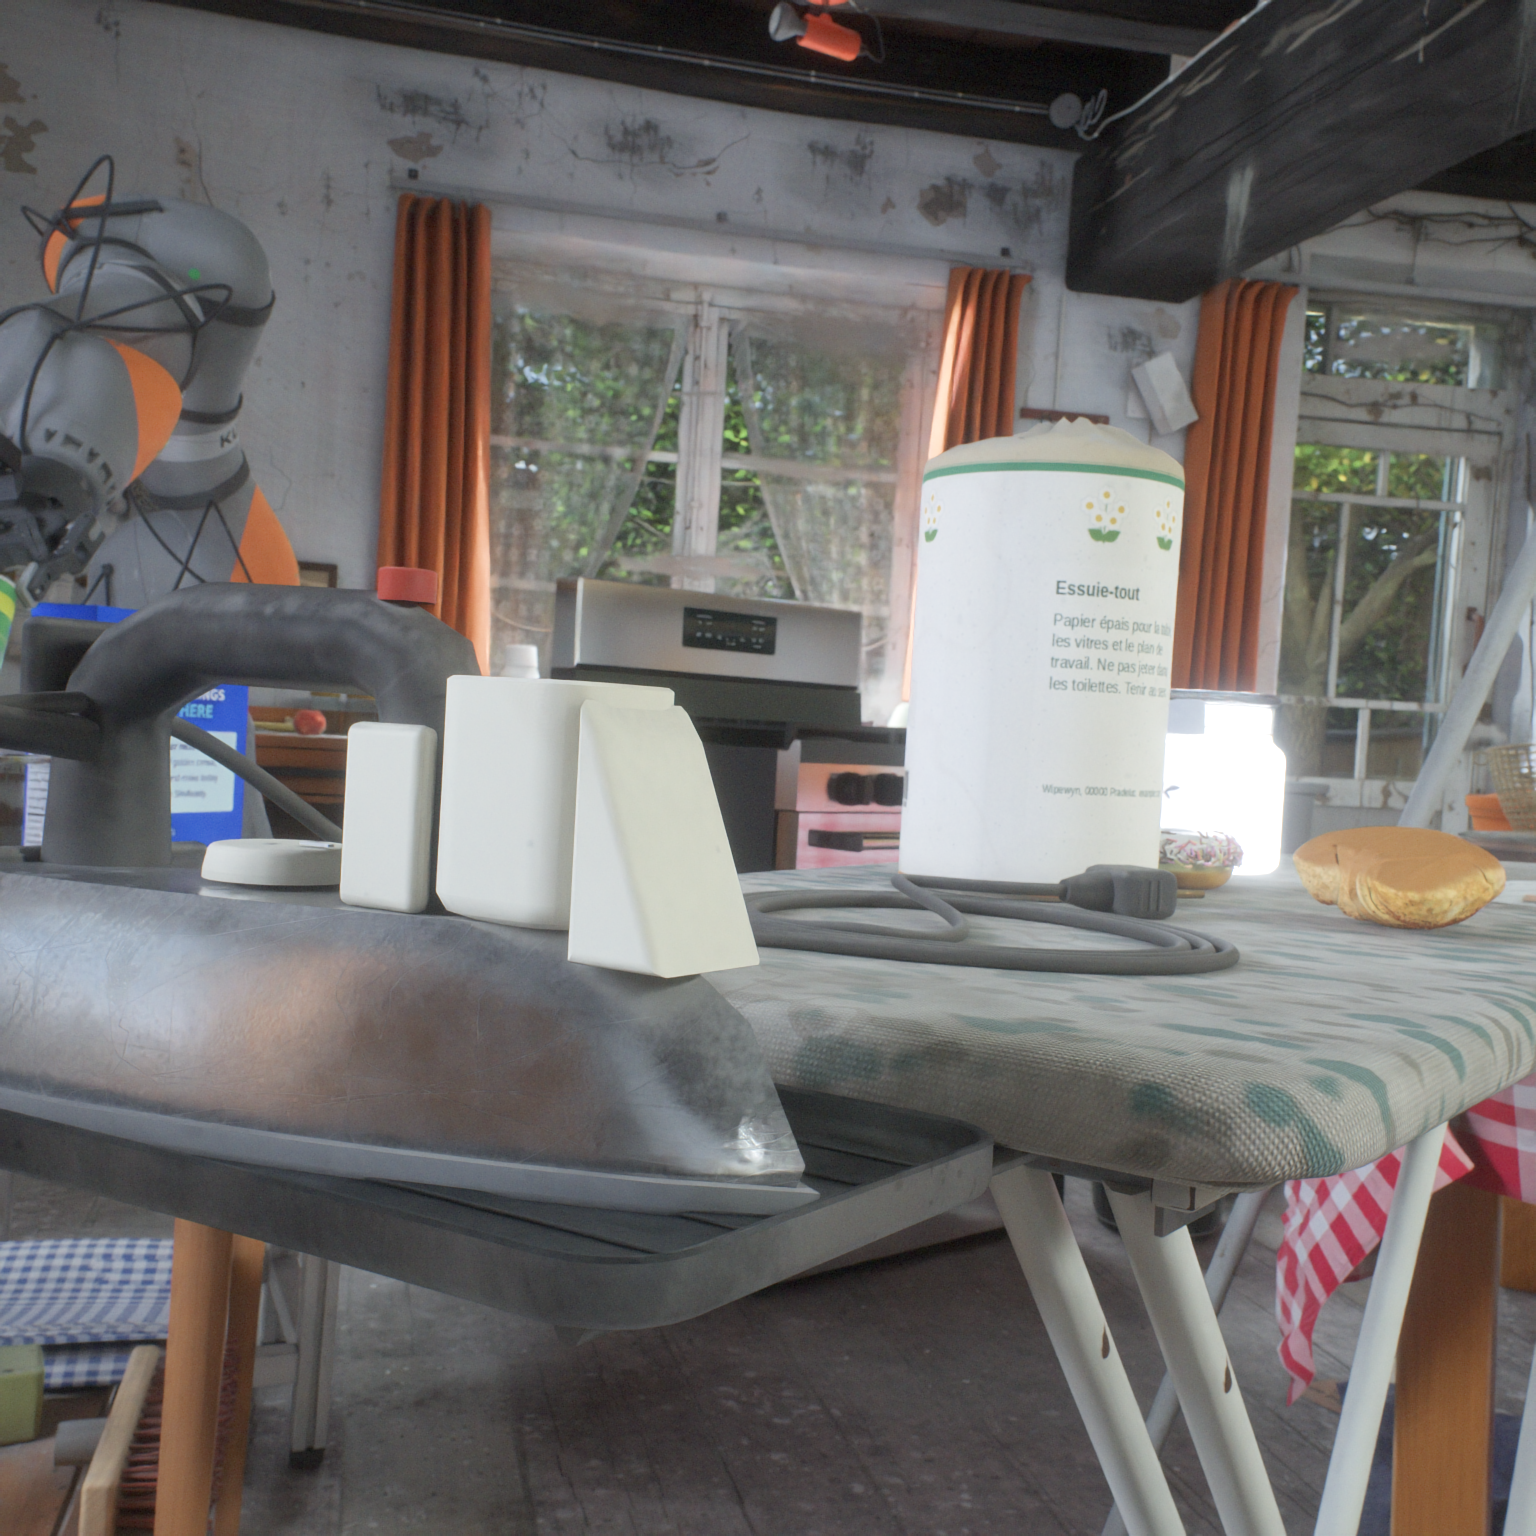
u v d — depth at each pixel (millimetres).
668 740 395
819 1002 490
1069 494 820
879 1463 2267
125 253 1850
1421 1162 1025
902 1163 421
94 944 424
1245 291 5041
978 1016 478
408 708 414
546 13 4487
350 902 413
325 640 429
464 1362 2534
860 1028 470
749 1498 2148
